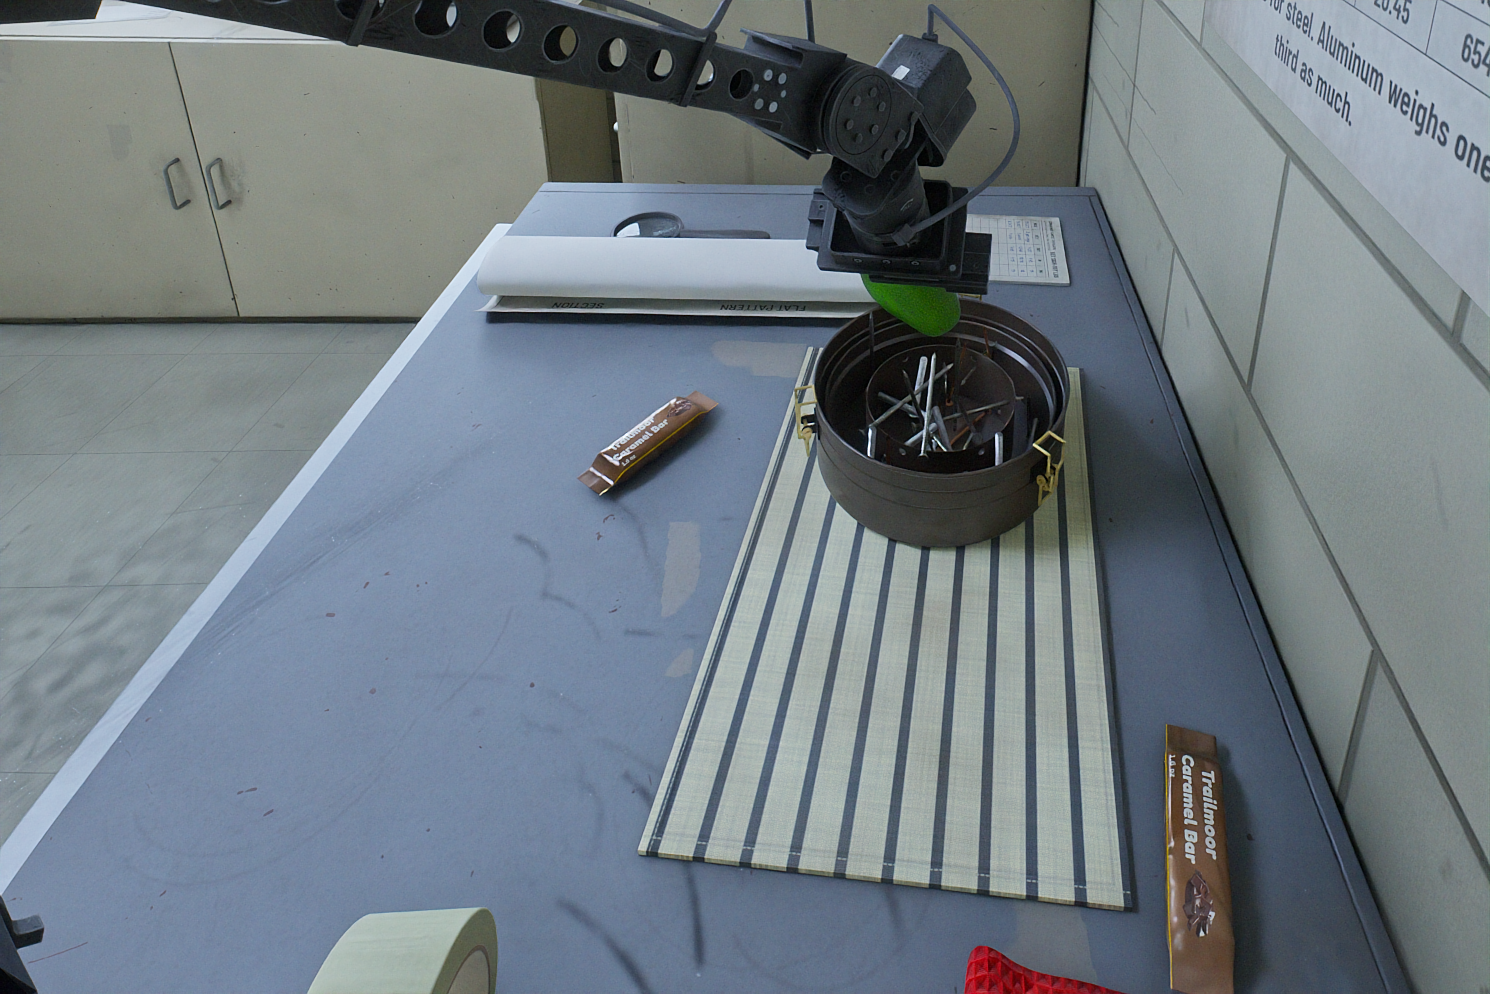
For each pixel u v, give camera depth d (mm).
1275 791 539
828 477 721
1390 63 496
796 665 597
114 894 477
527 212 1127
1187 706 584
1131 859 505
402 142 2126
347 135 2115
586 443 777
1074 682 592
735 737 554
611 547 682
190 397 2038
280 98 2079
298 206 2167
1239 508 706
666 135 1305
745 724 561
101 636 1523
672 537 692
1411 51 475
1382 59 504
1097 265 1058
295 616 624
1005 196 1204
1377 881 499
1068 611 639
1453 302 439
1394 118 491
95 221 2157
